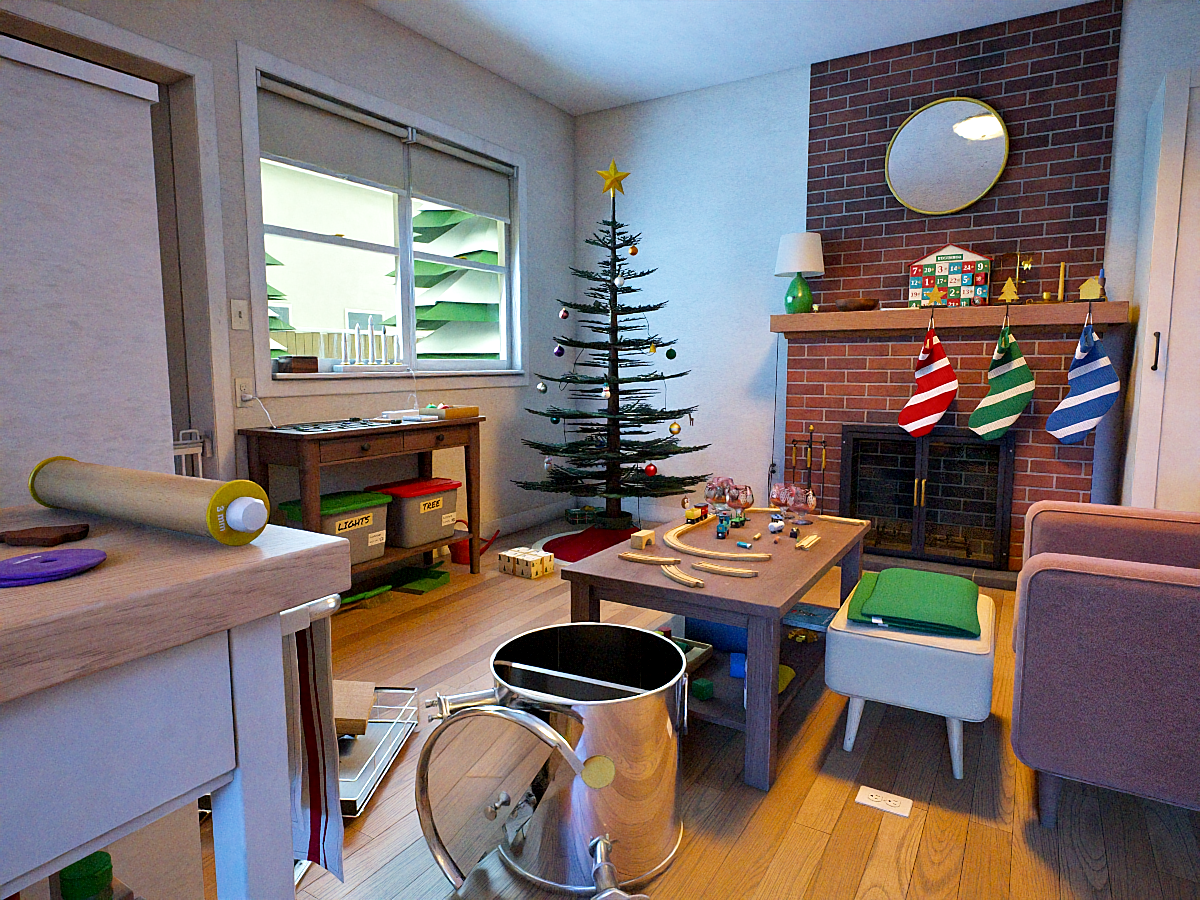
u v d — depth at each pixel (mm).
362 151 3284
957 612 1780
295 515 2782
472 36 3502
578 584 1924
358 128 3263
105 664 449
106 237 848
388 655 2496
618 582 1833
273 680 577
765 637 1660
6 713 425
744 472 4255
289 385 2969
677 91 4217
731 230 4155
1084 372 3022
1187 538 1896
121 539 605
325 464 2698
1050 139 3310
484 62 3804
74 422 830
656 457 3448
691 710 1804
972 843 1510
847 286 3836
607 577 1850
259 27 2778
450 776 1374
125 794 485
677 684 1430
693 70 3916
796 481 3799
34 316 791
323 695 739
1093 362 2991
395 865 1449
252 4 2749
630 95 4277
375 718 2051
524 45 3603
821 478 3728
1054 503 2087
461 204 3857
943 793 1686
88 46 2335
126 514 632
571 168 4636
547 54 3708
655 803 1393
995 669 2367
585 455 3639
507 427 4223
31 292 788
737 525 2396
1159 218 2706
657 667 1646
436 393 3708
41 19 2179
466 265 3949
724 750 1876
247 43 2741
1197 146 2636
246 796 563
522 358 4299
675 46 3619
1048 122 3306
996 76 3394
